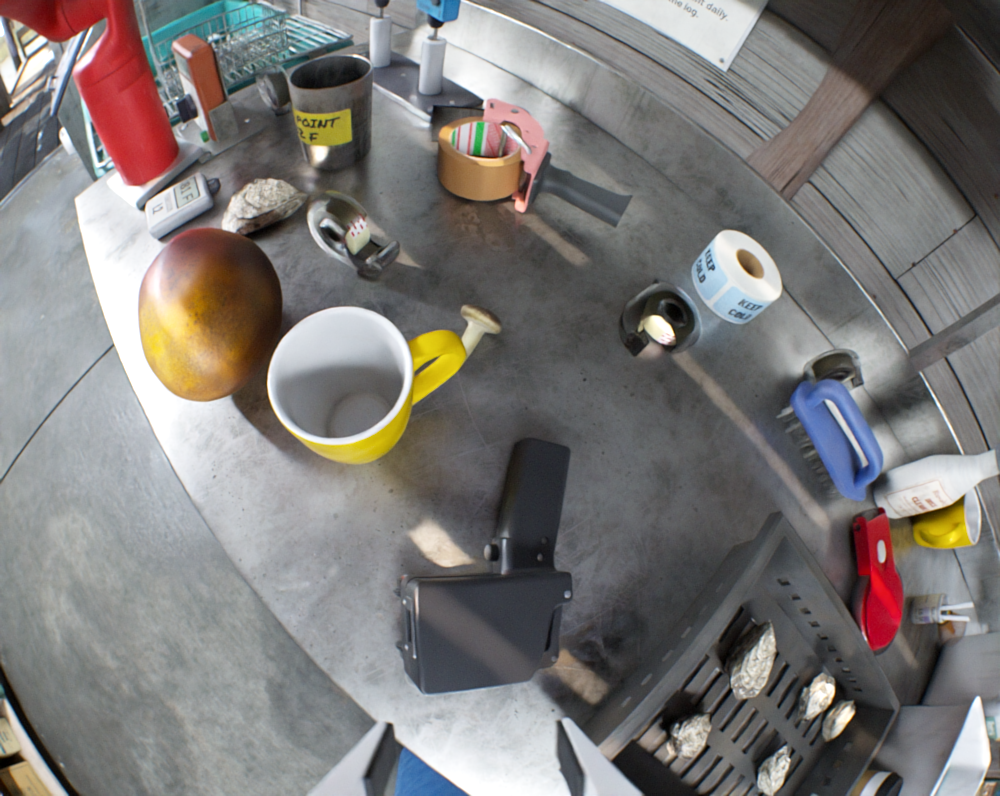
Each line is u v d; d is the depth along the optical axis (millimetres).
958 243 299
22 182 1199
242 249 255
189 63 281
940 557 418
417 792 561
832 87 313
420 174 438
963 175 239
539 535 299
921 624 370
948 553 426
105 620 803
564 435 362
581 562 329
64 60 540
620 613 319
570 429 365
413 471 329
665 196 507
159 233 343
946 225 302
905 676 338
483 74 547
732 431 399
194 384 237
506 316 391
